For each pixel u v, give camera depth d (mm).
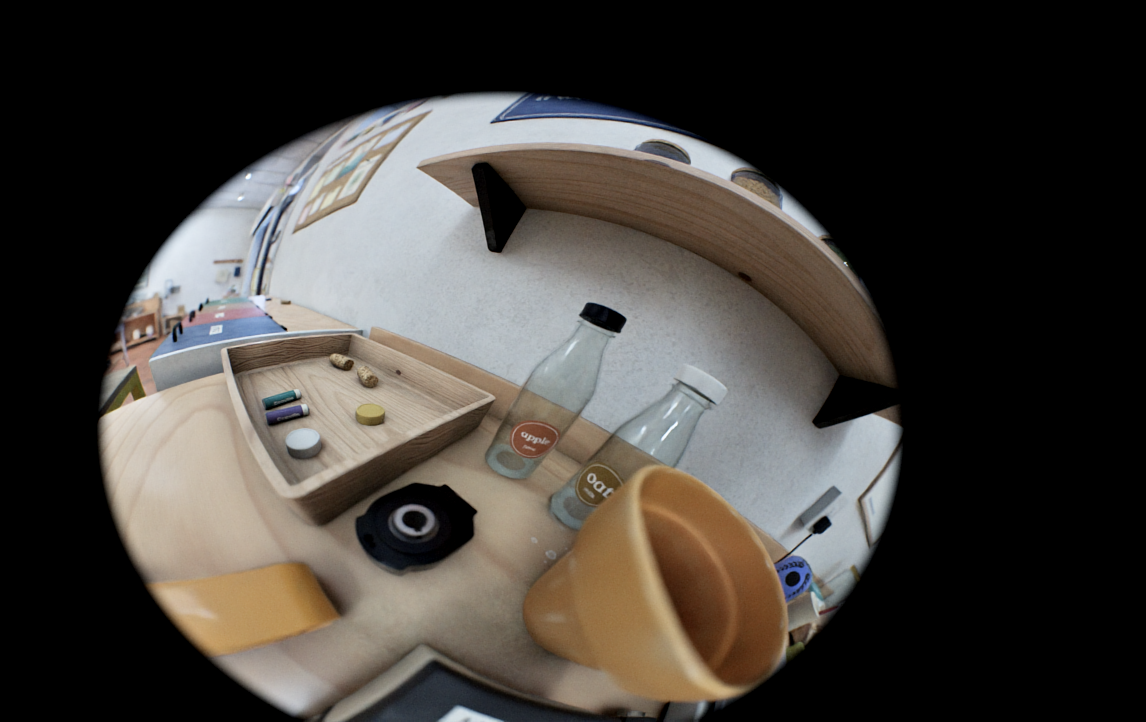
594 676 57
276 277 657
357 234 324
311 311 481
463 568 129
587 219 172
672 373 229
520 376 327
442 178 123
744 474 213
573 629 53
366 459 119
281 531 92
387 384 307
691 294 171
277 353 222
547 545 170
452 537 125
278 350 221
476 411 241
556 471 278
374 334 398
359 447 183
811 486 134
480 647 76
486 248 252
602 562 54
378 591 92
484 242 247
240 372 176
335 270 408
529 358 309
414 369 304
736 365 178
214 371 167
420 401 298
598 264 206
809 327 77
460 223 240
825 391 95
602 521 71
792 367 126
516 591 123
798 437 145
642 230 148
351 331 394
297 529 100
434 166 91
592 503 173
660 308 200
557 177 96
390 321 392
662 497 114
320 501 96
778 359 137
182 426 81
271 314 350
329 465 151
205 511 60
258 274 897
